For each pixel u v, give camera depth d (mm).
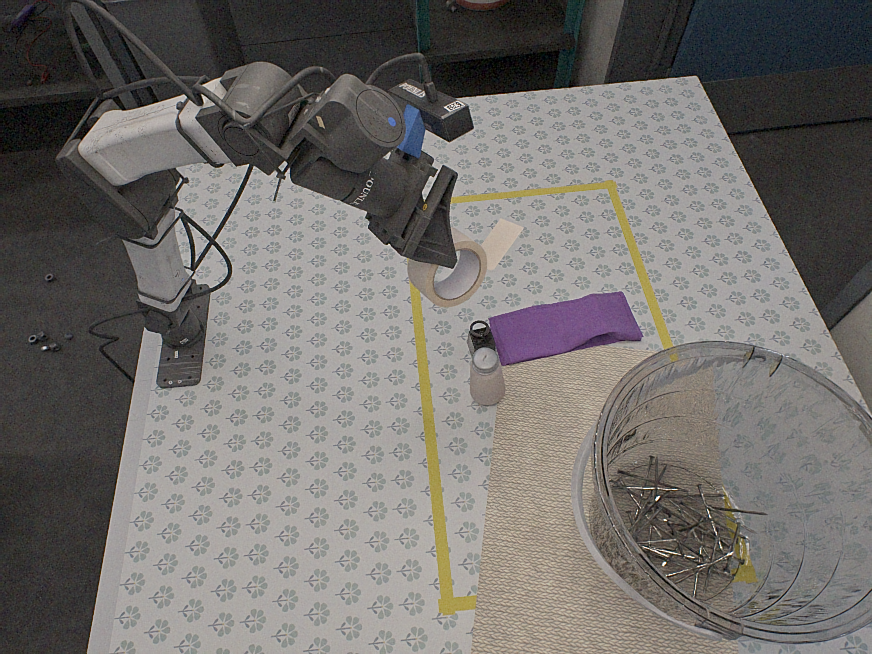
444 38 2299
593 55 2258
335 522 863
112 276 2105
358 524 860
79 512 1679
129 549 854
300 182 558
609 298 1036
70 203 2294
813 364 964
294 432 936
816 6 1914
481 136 1264
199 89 494
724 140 1232
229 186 1216
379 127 507
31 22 2445
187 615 806
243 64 2526
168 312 891
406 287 1071
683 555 743
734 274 1060
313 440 928
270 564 836
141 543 857
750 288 1043
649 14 1921
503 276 1076
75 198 2307
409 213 606
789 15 1930
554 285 1062
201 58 2050
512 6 2391
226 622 800
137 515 878
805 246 2063
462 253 736
